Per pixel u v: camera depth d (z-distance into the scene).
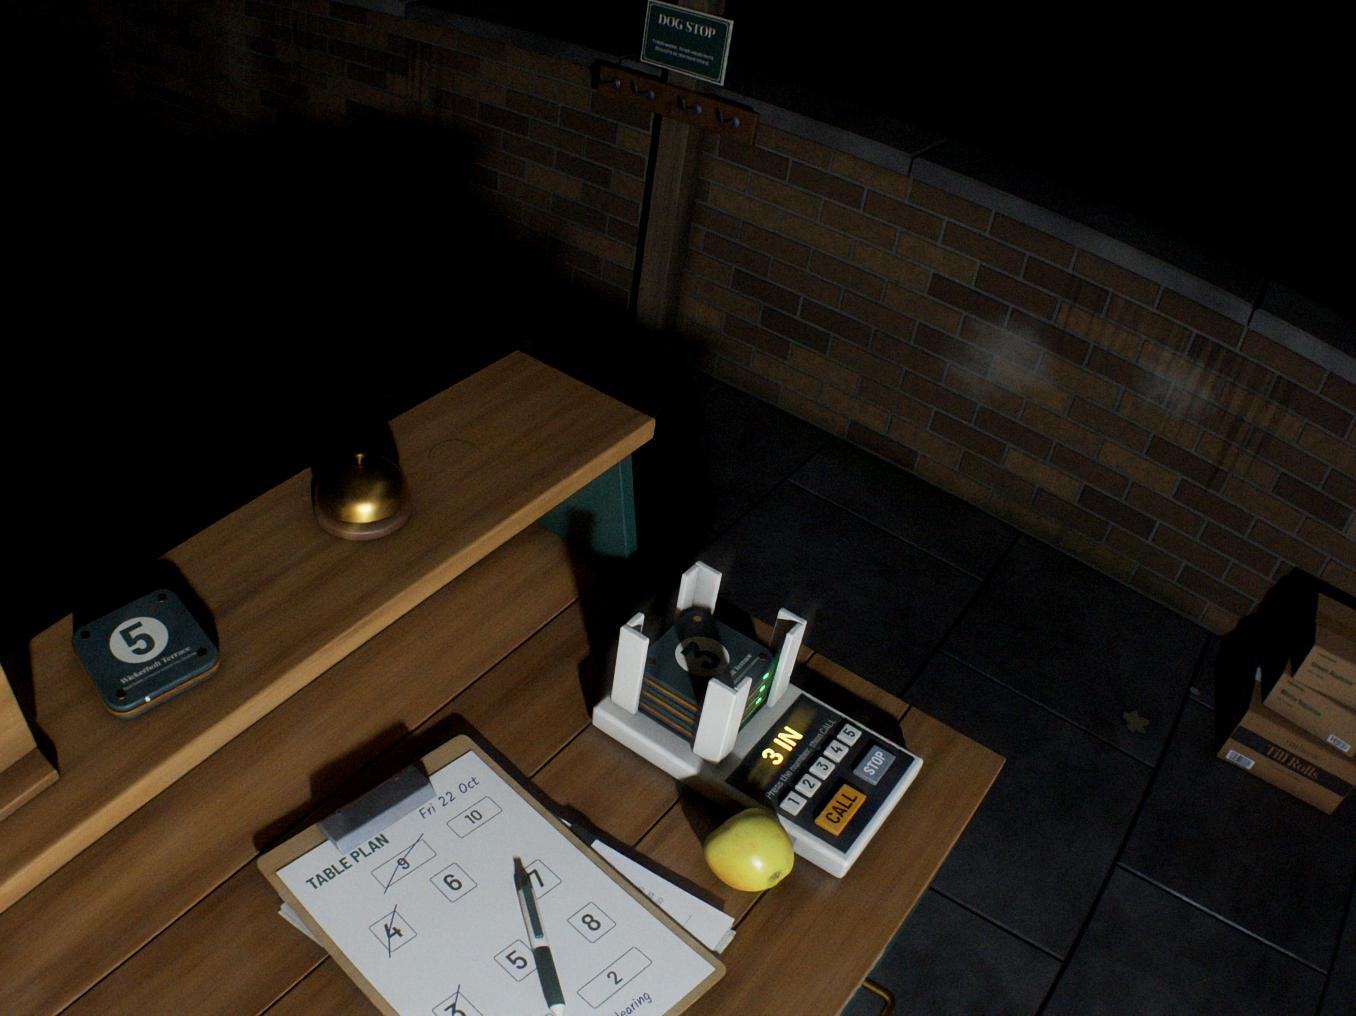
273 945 0.767
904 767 0.959
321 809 0.877
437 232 3.678
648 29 2.648
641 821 0.917
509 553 1.159
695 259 3.098
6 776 0.635
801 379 3.086
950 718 2.320
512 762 0.948
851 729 0.982
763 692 0.988
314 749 0.924
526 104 3.172
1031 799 2.163
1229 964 1.851
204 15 3.889
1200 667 2.537
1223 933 1.912
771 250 2.932
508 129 3.262
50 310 3.035
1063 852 2.060
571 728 0.988
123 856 0.798
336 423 2.858
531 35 2.998
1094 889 1.991
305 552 0.870
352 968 0.752
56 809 0.636
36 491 2.480
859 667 2.409
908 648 2.475
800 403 3.129
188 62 4.097
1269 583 2.488
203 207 3.818
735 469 2.921
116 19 4.297
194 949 0.748
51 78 4.944
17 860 0.597
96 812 0.643
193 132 4.302
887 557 2.718
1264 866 2.053
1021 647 2.522
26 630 2.126
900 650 2.467
